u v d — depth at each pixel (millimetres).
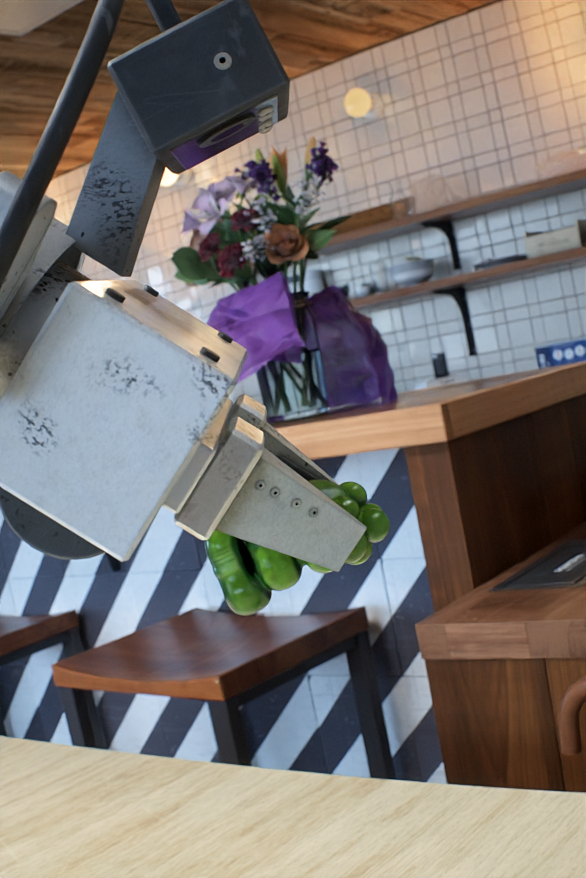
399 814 908
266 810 973
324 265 5054
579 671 1065
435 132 4603
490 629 1115
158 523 2101
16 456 292
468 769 1162
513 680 1112
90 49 251
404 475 1750
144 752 2240
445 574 1326
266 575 352
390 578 1798
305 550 333
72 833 993
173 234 5580
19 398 290
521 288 4486
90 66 250
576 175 3955
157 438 293
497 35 4355
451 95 4530
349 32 4444
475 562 1316
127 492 294
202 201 1539
